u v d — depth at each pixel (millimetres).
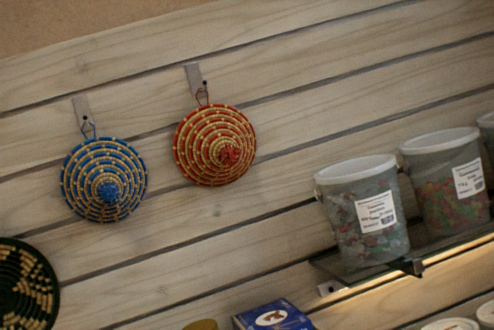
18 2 1118
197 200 1209
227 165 1137
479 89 1349
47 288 1112
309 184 1260
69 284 1174
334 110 1260
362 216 1101
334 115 1261
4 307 1120
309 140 1253
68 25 1143
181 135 1162
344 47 1255
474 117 1339
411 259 1104
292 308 1178
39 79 1120
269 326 1126
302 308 1279
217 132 1133
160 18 1163
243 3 1199
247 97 1216
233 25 1197
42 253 1146
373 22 1265
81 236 1161
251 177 1230
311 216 1267
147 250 1193
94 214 1131
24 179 1128
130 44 1154
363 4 1257
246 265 1243
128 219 1180
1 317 1115
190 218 1208
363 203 1095
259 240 1245
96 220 1154
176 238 1205
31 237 1139
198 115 1160
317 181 1134
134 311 1196
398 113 1307
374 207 1097
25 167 1127
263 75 1220
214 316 1235
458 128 1226
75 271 1164
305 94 1243
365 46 1265
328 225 1278
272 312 1186
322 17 1239
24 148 1124
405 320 1339
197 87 1188
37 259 1107
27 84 1116
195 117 1160
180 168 1179
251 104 1230
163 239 1199
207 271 1225
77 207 1130
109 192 1046
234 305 1244
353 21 1255
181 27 1174
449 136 1189
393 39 1279
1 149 1114
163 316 1211
